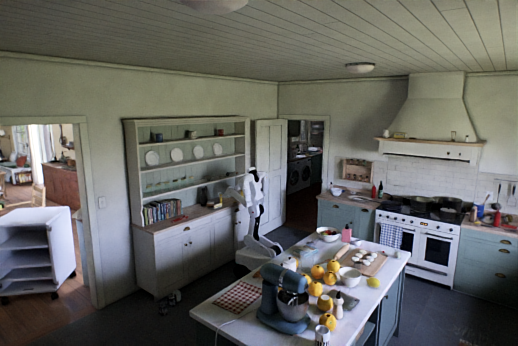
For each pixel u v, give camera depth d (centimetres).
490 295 375.2
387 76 454.2
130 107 356.5
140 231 365.7
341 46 232.9
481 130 399.3
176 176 416.3
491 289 368.6
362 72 324.9
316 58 292.0
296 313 188.9
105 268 356.3
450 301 375.3
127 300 372.6
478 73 389.1
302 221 632.7
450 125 384.7
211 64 340.0
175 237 373.9
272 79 524.8
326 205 483.7
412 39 207.1
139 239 369.8
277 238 550.4
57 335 315.2
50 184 745.9
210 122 423.5
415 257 410.2
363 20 162.4
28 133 870.5
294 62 319.7
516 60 295.1
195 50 254.4
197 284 407.0
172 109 401.0
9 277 367.0
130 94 354.7
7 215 375.5
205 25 174.9
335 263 260.0
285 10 146.5
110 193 350.3
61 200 717.3
